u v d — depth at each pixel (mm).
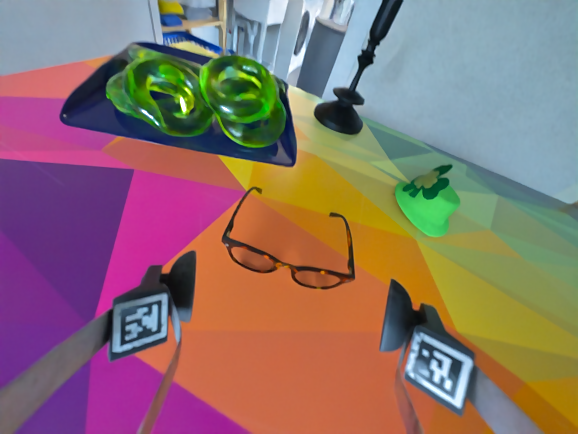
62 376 60
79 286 177
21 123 269
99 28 757
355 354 199
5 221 193
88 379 145
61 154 255
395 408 180
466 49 679
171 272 111
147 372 155
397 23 690
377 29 384
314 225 289
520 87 699
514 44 640
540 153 801
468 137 840
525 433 56
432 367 82
